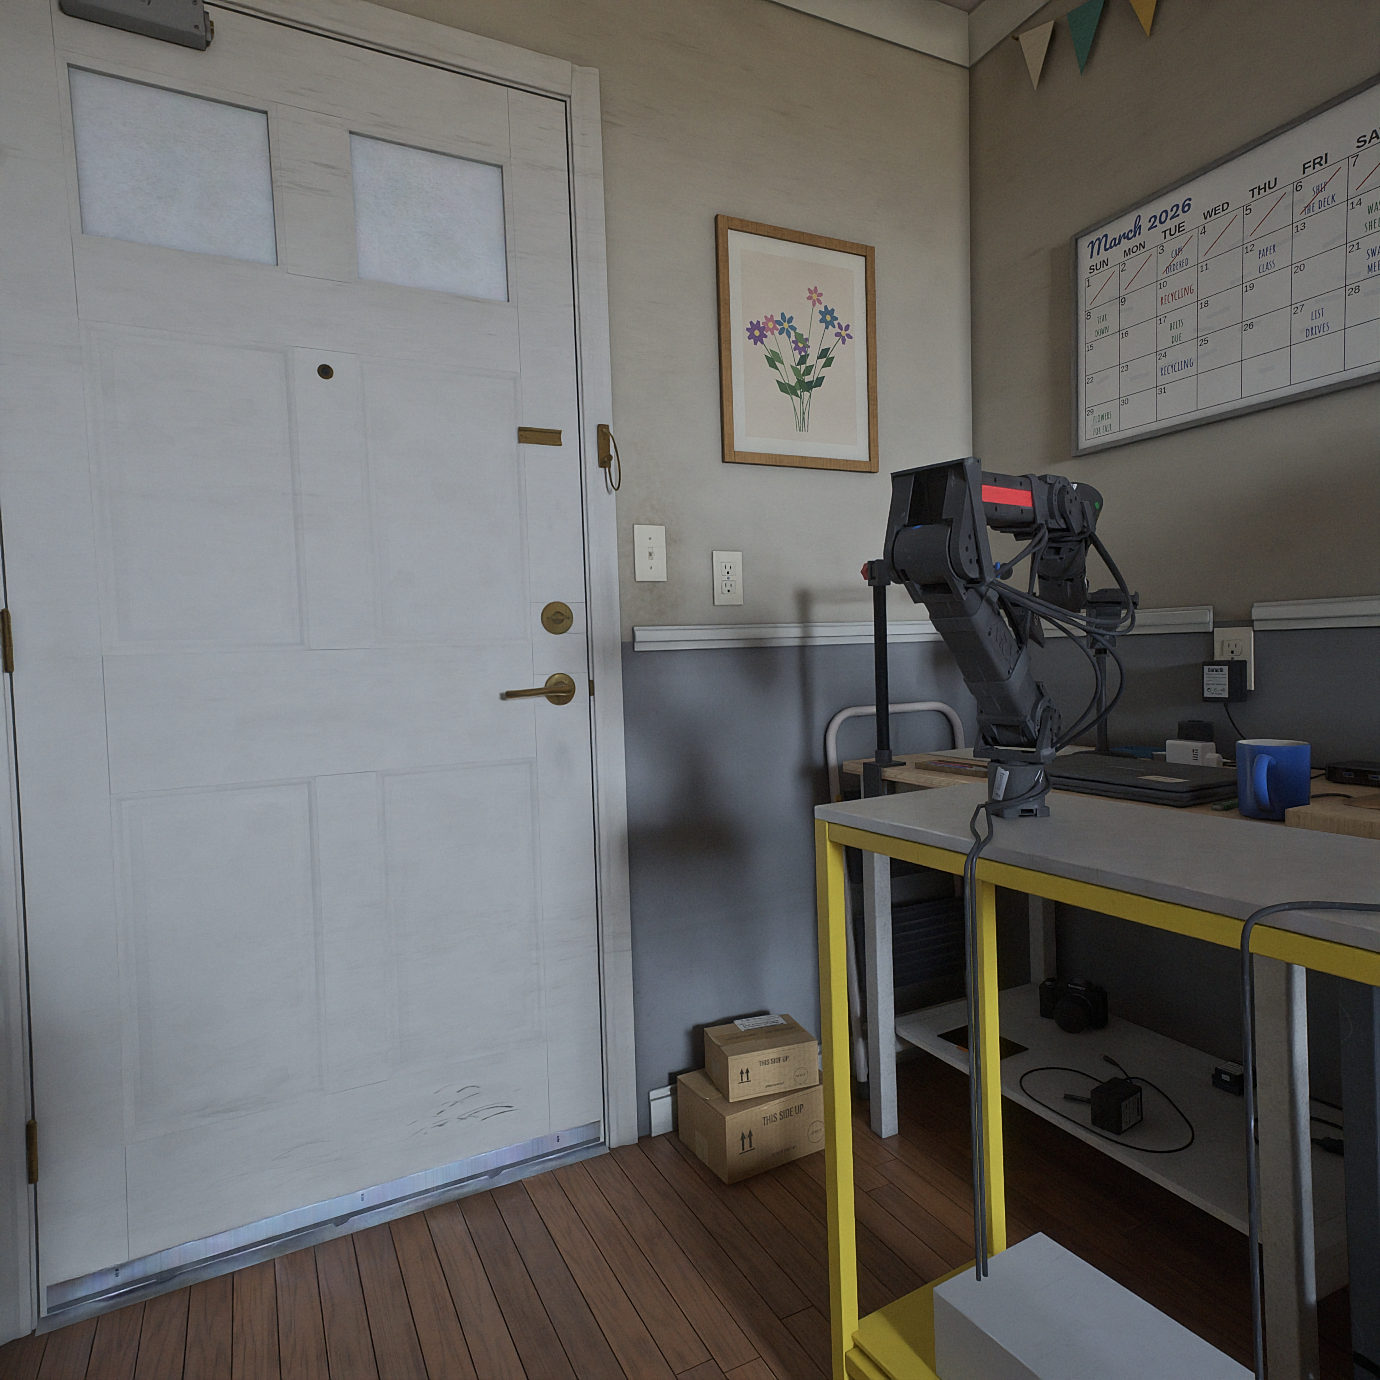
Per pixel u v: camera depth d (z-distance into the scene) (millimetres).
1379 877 741
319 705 1587
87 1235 1457
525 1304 1420
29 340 1399
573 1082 1814
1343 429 1519
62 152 1415
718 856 1950
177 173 1498
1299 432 1579
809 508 2039
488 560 1718
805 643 2032
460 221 1701
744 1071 1757
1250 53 1634
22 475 1397
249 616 1538
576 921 1809
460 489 1692
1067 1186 1677
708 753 1934
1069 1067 1661
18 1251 1408
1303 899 685
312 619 1580
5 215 1385
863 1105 1978
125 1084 1475
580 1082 1820
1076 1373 948
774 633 1986
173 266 1480
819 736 2063
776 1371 1277
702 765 1928
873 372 2091
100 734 1446
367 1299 1447
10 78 1387
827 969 1123
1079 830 943
